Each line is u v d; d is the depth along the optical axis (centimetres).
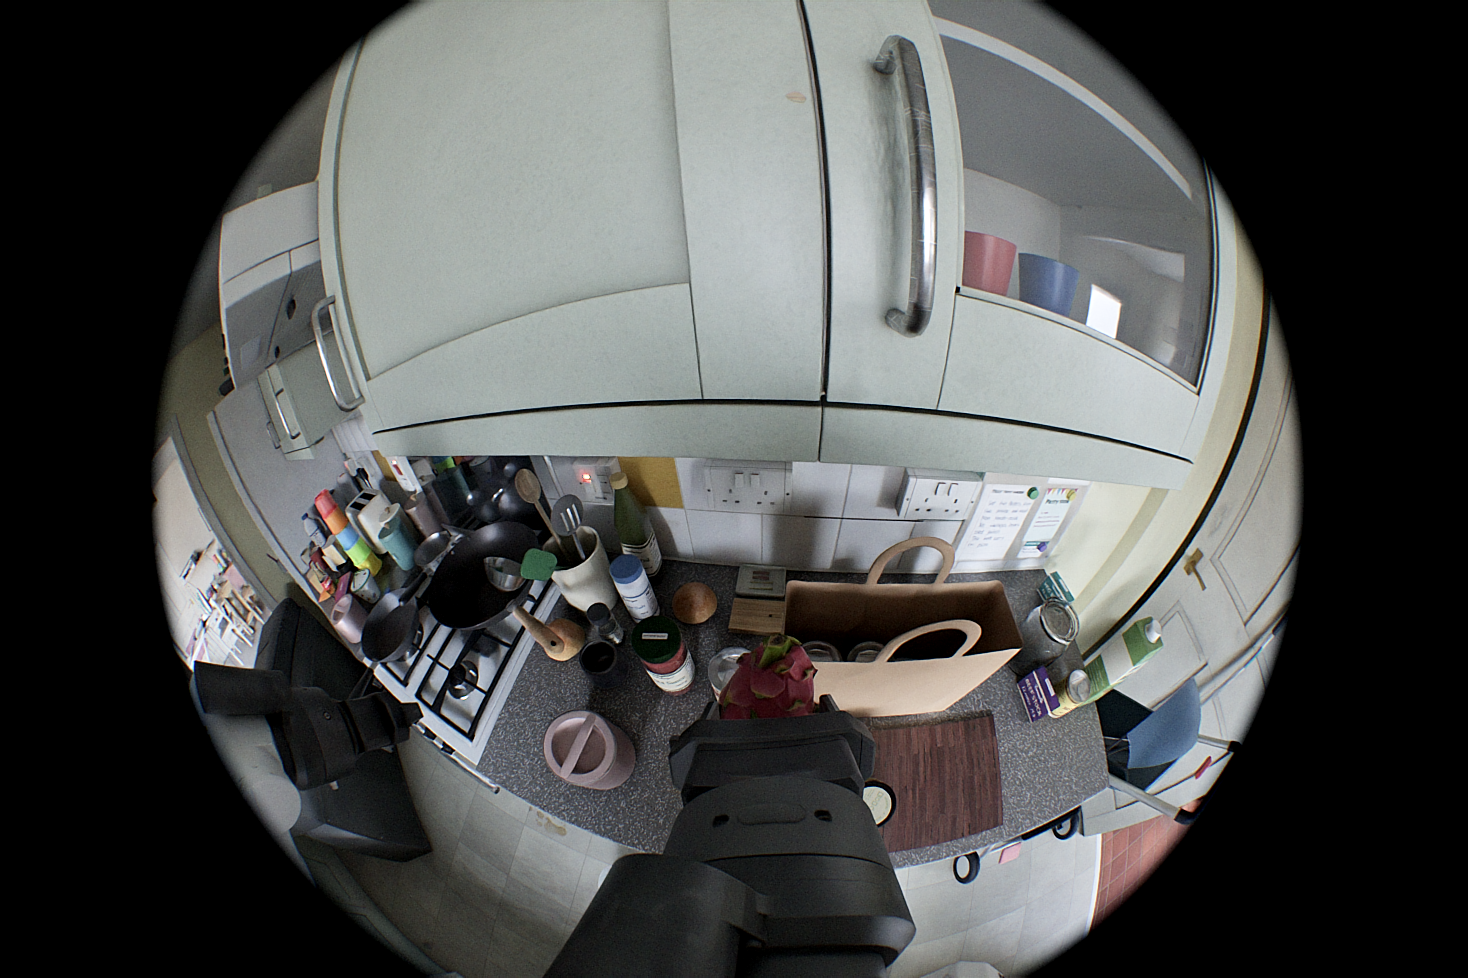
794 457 17.9
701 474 59.2
